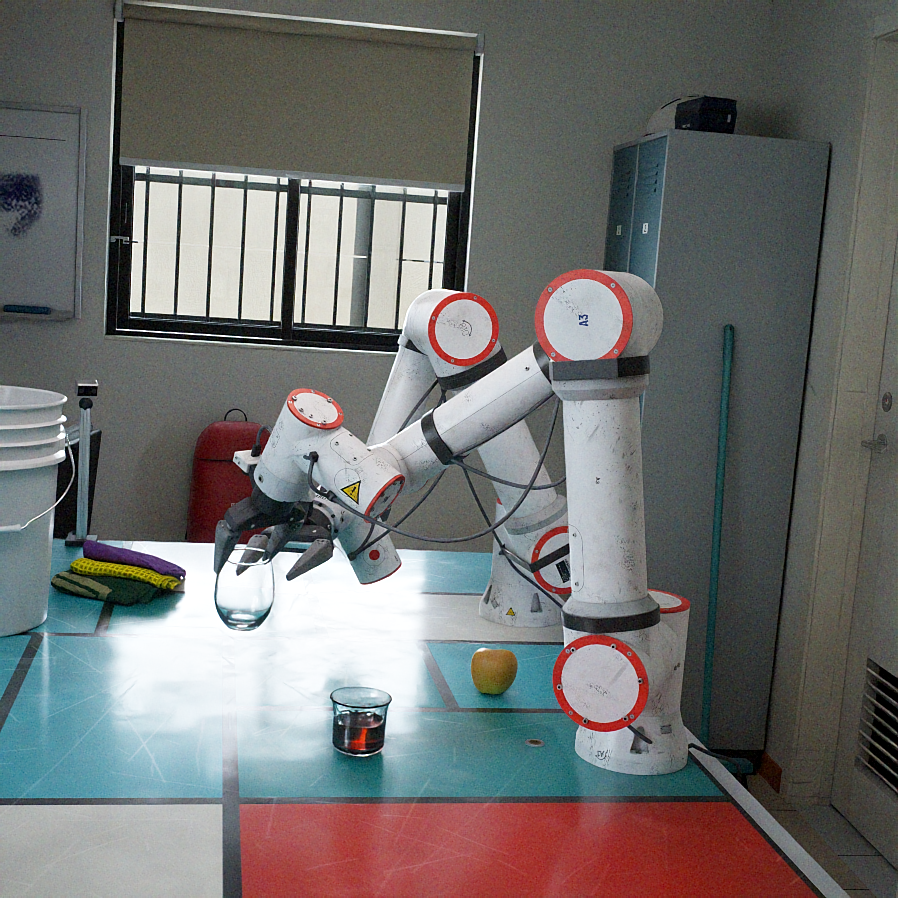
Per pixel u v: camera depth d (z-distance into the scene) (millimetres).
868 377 3427
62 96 3839
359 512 1698
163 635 2107
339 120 3961
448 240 4139
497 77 3992
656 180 3561
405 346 2185
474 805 1532
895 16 3188
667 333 3544
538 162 4047
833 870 3201
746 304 3560
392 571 2156
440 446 1750
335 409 1747
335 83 3948
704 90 4080
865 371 3433
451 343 2059
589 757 1690
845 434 3452
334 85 3948
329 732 1732
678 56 4054
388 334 4165
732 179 3503
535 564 2155
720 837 1492
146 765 1579
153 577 2306
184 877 1307
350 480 1692
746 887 1373
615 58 4030
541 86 4013
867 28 3341
